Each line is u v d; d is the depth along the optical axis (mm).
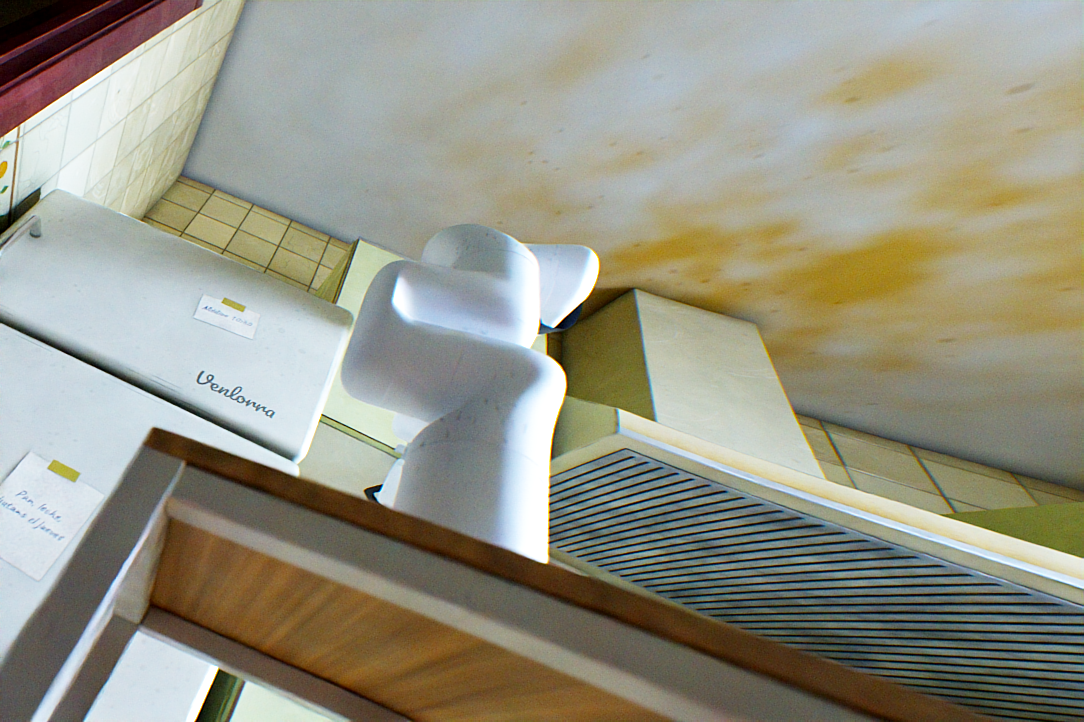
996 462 1578
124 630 476
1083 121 1151
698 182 1372
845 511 907
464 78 1431
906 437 1604
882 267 1366
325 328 840
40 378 734
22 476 648
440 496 371
